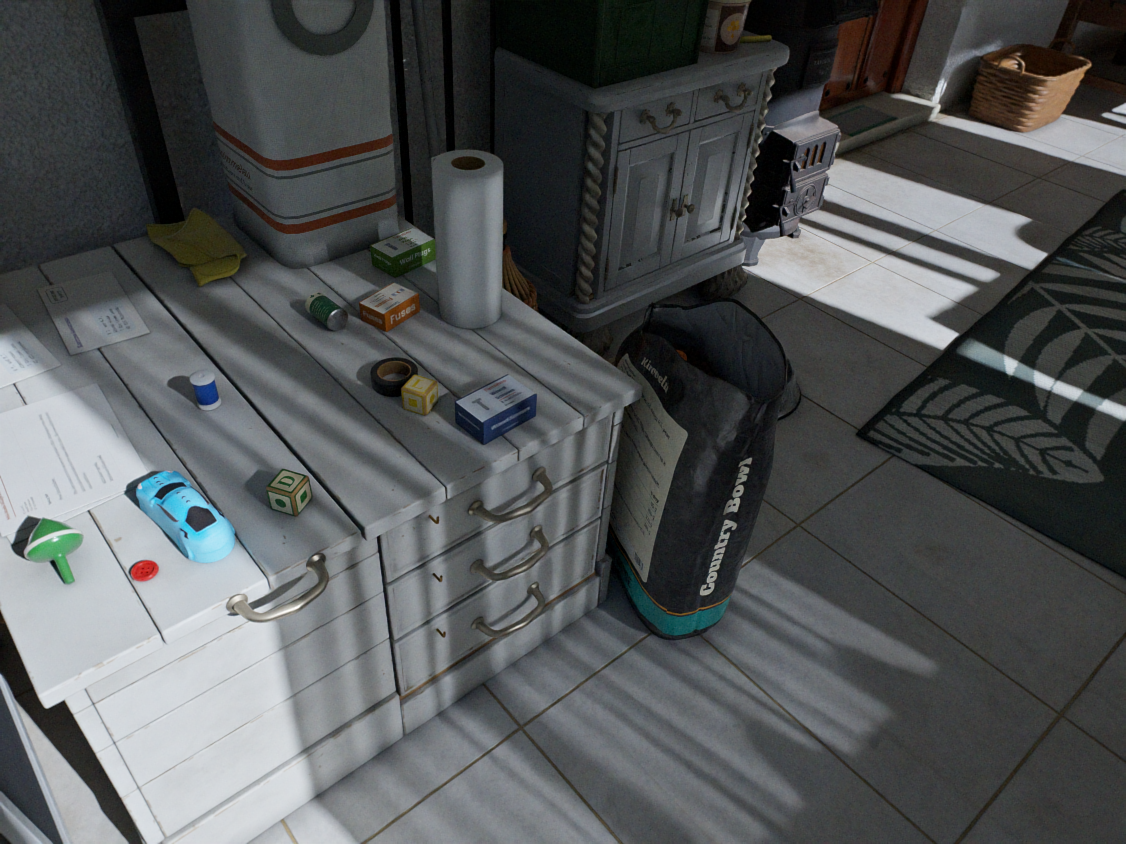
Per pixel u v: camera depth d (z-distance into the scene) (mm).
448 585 1116
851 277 2325
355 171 1298
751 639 1394
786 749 1248
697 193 1894
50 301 1223
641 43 1563
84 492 939
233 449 1010
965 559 1553
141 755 902
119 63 1303
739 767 1223
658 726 1266
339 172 1282
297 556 890
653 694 1307
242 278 1302
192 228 1356
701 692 1314
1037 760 1256
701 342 1314
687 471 1130
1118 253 2504
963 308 2230
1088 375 2016
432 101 1587
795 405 1864
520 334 1224
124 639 803
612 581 1472
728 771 1218
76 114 1402
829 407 1878
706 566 1239
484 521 1094
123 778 902
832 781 1214
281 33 1115
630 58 1565
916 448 1779
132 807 936
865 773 1226
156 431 1027
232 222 1436
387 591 1041
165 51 1442
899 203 2703
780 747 1250
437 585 1100
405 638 1116
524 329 1234
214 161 1594
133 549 886
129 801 927
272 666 967
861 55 3118
